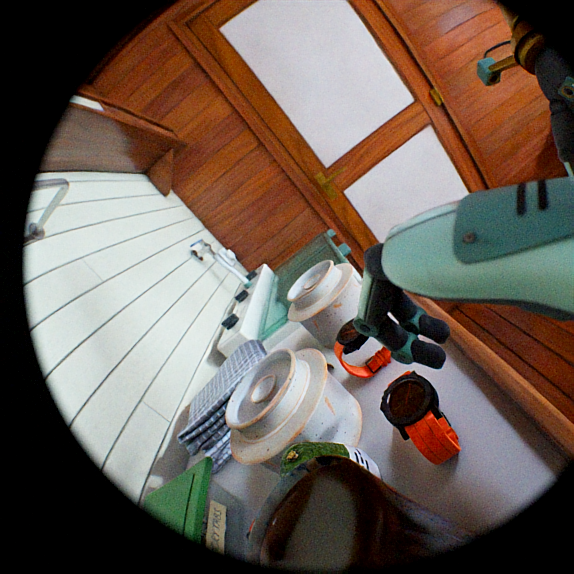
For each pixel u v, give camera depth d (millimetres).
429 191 1353
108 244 602
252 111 1117
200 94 1074
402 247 89
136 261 659
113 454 319
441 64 1175
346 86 1162
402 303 138
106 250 583
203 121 1107
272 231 1283
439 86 1194
